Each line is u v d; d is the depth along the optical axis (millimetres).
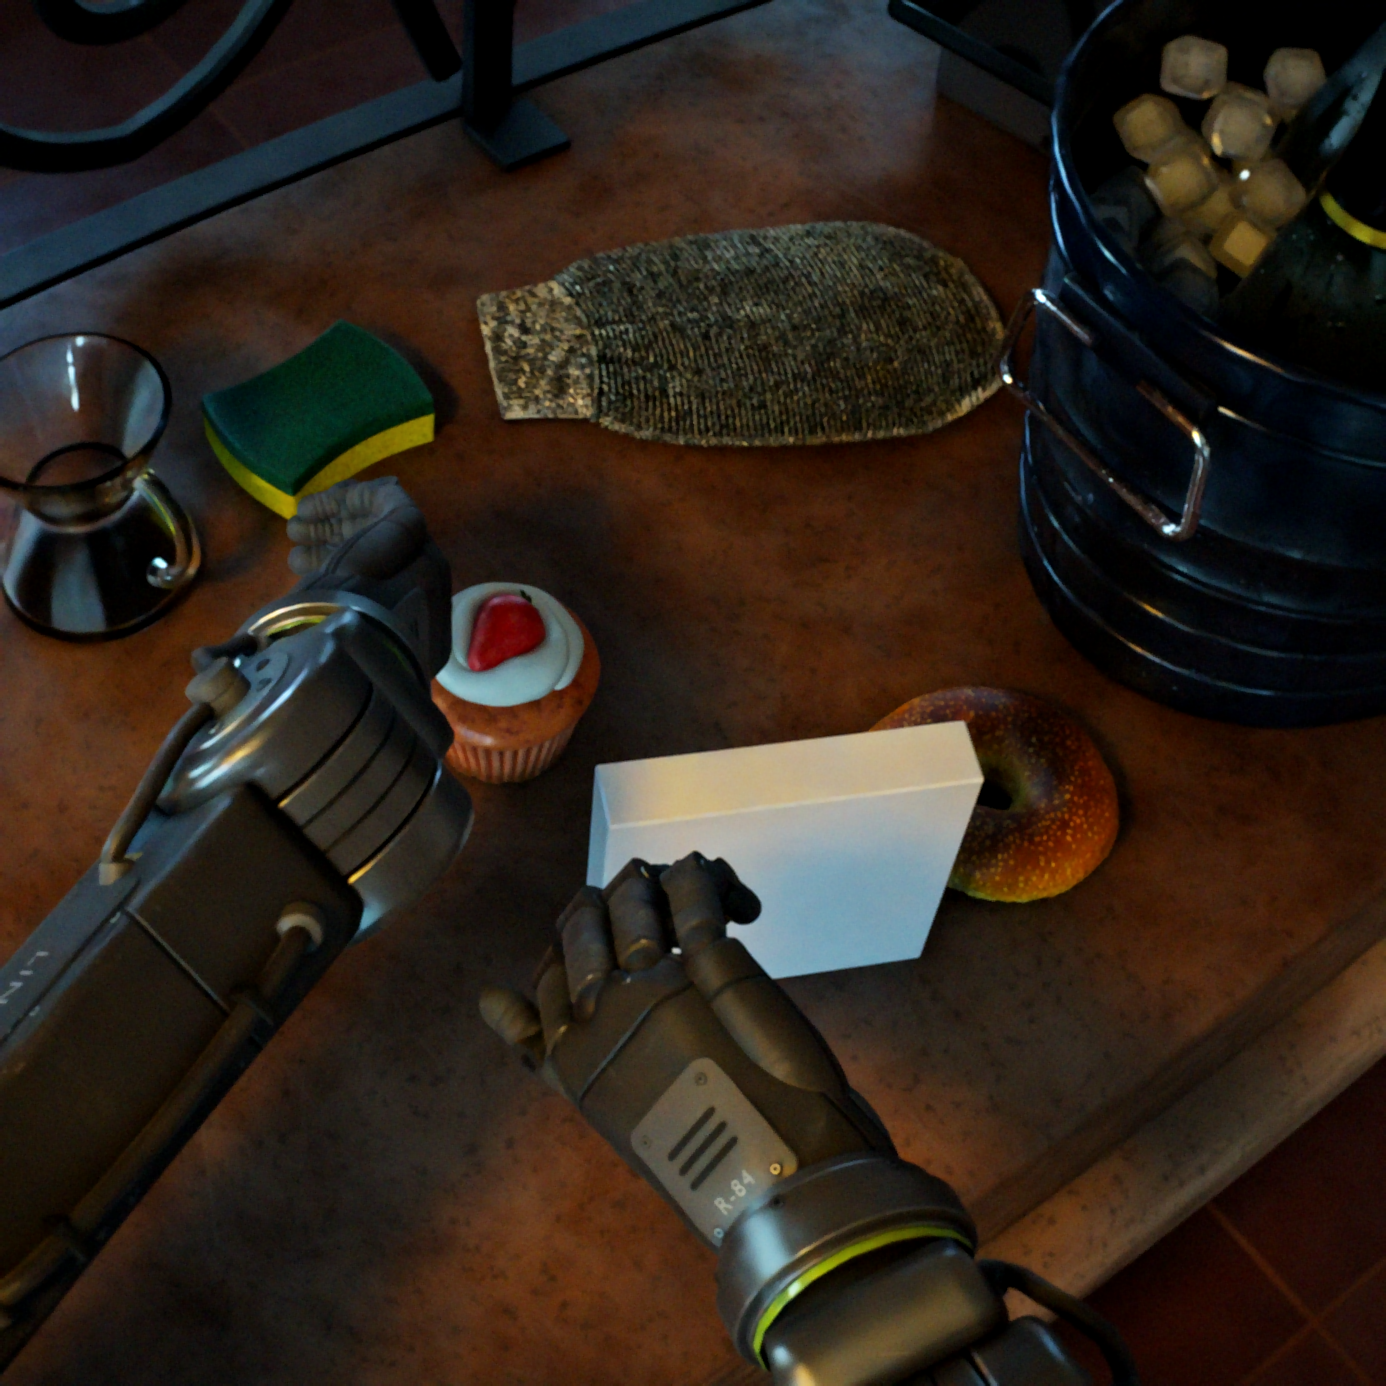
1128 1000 791
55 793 812
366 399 911
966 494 940
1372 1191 1398
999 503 938
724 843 695
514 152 1050
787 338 967
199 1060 497
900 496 936
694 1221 511
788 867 717
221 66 981
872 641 886
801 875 724
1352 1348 1325
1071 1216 847
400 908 548
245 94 2019
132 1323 685
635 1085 524
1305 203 705
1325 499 725
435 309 986
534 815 823
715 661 874
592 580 895
